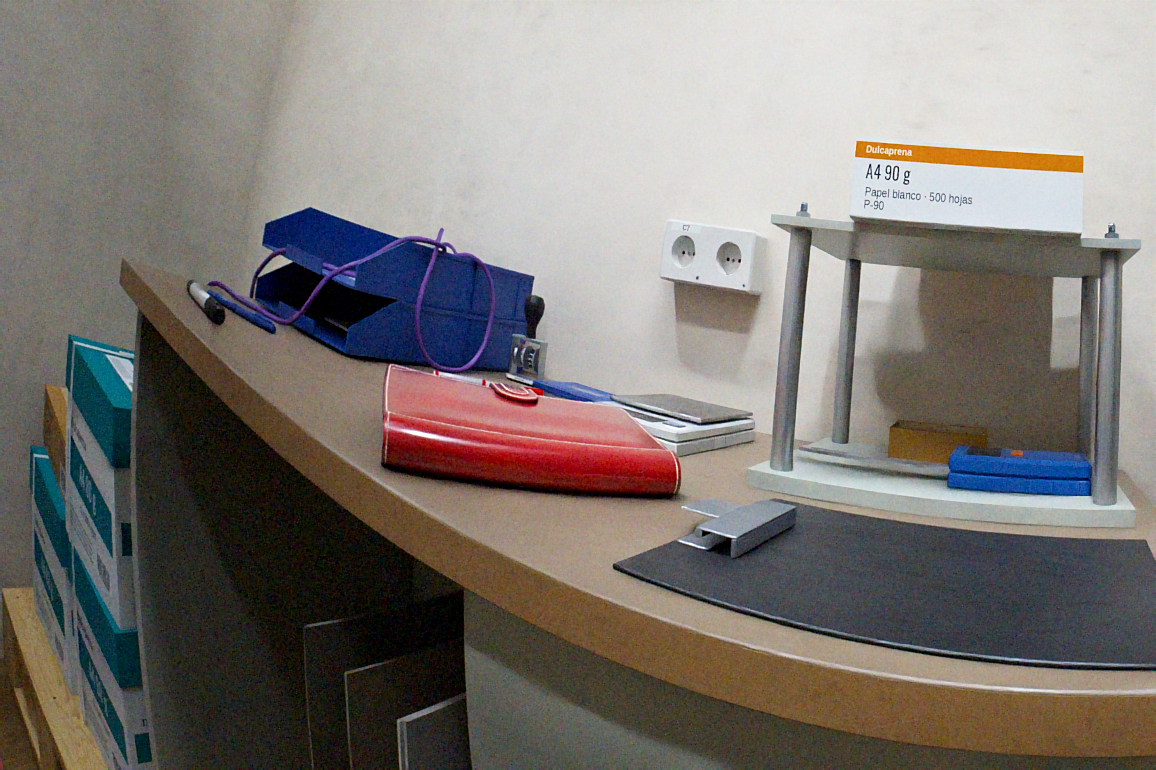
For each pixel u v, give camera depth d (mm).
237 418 426
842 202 911
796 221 600
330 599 506
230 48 891
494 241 903
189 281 353
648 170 935
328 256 629
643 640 238
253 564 388
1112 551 428
